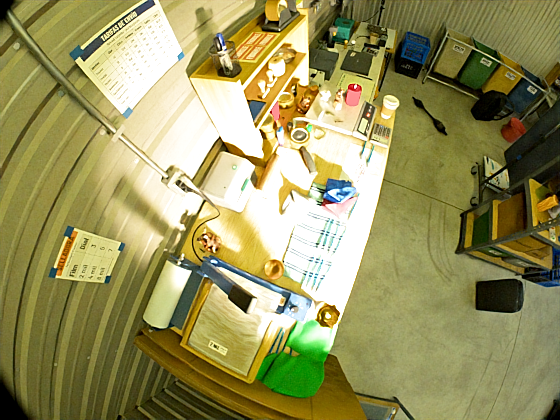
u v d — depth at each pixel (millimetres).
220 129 811
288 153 1019
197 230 903
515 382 1003
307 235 866
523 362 1070
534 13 928
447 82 2453
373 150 1002
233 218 914
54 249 333
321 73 1291
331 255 829
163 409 825
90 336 457
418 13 1871
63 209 353
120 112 440
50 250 323
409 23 2056
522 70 1537
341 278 795
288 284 800
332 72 1447
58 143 295
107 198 471
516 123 1911
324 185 944
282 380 641
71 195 367
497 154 1962
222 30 629
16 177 219
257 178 980
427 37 2115
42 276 300
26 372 192
